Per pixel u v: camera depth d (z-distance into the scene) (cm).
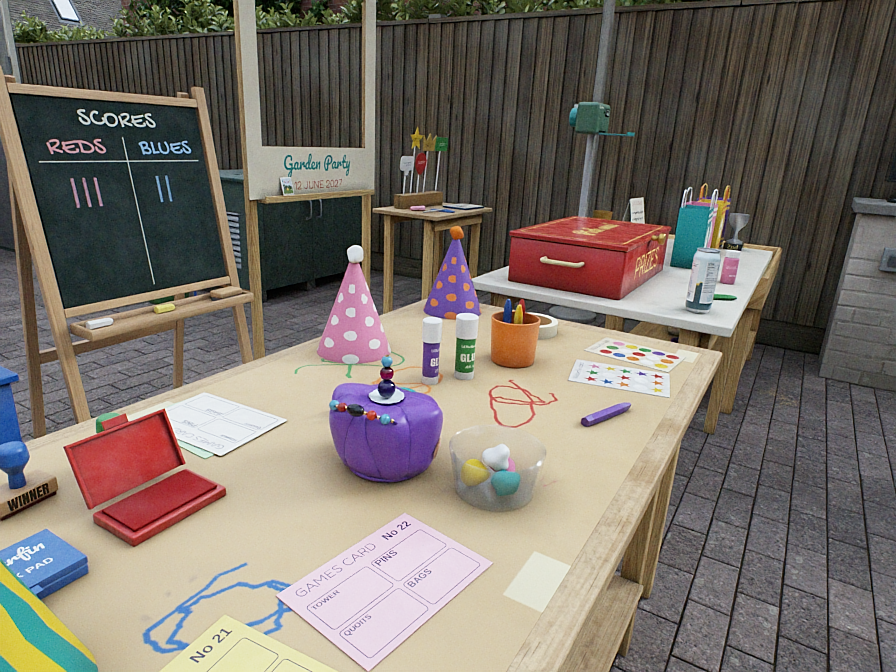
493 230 414.4
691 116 332.9
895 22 279.4
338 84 451.6
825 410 259.4
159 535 52.9
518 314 93.9
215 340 305.7
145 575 48.1
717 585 151.5
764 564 160.0
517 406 82.2
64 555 47.5
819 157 307.3
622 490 63.5
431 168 428.2
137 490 59.2
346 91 449.7
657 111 341.2
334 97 457.2
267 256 367.5
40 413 195.6
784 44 303.0
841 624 140.8
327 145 471.9
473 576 49.7
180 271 195.7
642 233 149.2
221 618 44.2
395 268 468.3
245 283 366.0
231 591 46.9
